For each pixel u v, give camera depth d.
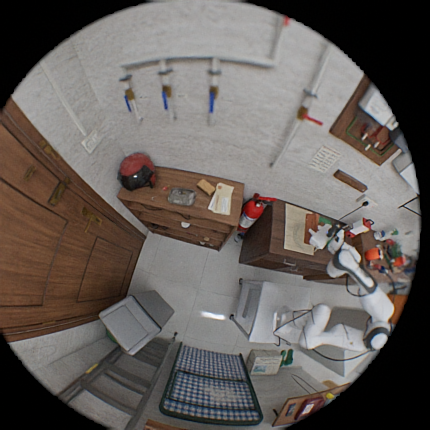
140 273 1.579
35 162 0.349
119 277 1.290
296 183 0.763
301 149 0.545
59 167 0.471
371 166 0.379
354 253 0.407
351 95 0.210
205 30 0.212
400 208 0.401
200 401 0.512
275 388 0.672
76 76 0.324
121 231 1.205
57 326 0.504
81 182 0.640
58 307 0.552
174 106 0.546
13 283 0.288
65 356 0.507
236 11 0.131
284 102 0.384
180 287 1.516
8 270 0.271
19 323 0.268
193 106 0.530
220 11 0.140
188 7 0.136
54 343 0.451
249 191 1.010
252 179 0.883
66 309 0.616
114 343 1.009
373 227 0.719
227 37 0.224
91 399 0.297
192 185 0.926
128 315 0.777
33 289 0.397
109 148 0.780
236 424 0.318
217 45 0.259
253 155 0.704
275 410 0.400
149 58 0.301
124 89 0.469
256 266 1.461
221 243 1.407
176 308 1.426
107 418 0.222
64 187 0.532
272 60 0.236
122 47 0.269
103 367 0.621
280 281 1.481
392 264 0.558
